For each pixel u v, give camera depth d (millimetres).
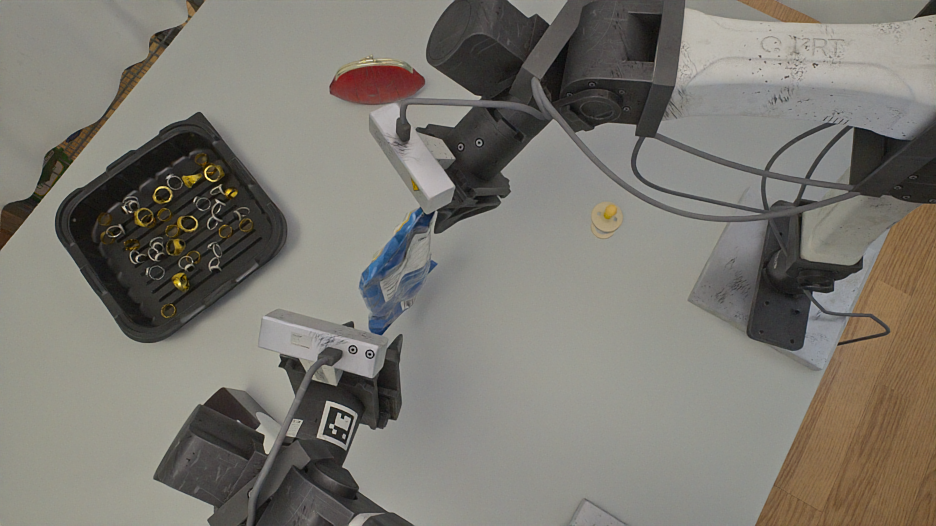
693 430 757
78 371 786
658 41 397
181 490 377
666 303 798
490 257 817
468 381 776
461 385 775
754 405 763
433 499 741
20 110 783
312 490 355
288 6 921
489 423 763
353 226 831
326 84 886
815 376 771
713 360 778
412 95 880
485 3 410
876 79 364
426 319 797
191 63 898
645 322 792
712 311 782
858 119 396
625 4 411
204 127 812
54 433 767
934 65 356
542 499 739
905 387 1532
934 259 1614
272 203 791
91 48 826
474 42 414
